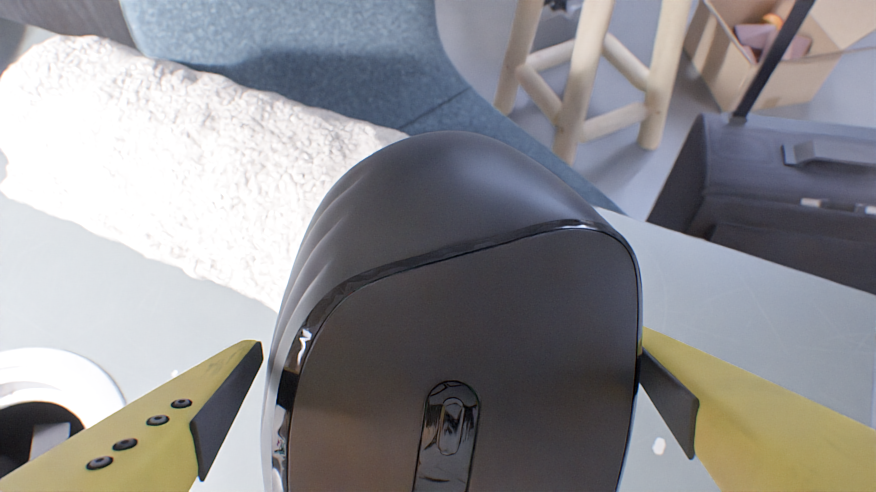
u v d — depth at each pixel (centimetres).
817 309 41.5
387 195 11.7
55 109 45.1
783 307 41.7
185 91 44.6
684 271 43.7
